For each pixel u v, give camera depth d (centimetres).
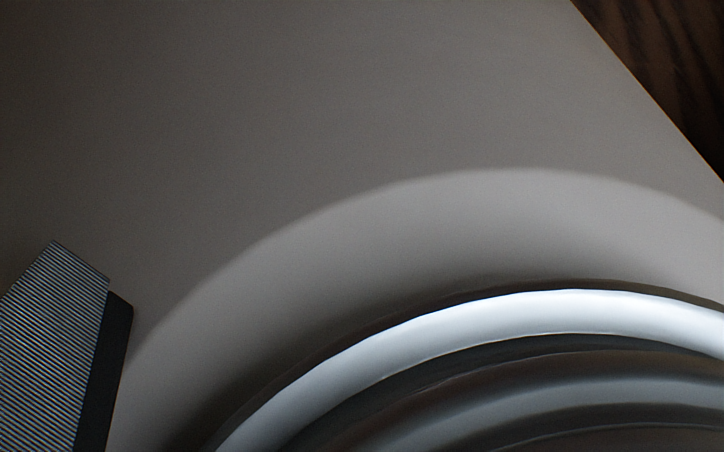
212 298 10.2
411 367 9.3
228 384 10.2
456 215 10.3
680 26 36.9
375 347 9.2
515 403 8.5
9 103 15.0
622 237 10.4
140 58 13.4
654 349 9.4
